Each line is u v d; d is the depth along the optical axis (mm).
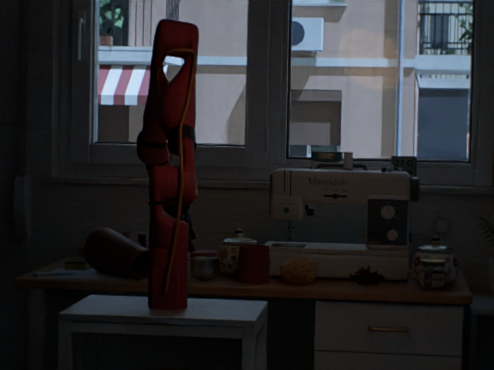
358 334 3295
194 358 4071
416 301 3257
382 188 3492
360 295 3274
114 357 4104
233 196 4031
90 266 3655
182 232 2962
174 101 3052
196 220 4050
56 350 4127
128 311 2919
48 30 4083
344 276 3481
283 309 4027
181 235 2962
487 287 3944
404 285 3412
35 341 3419
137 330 2856
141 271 3478
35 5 4085
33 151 4107
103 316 2862
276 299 3805
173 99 3055
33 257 4123
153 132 3287
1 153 4121
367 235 3487
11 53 4102
